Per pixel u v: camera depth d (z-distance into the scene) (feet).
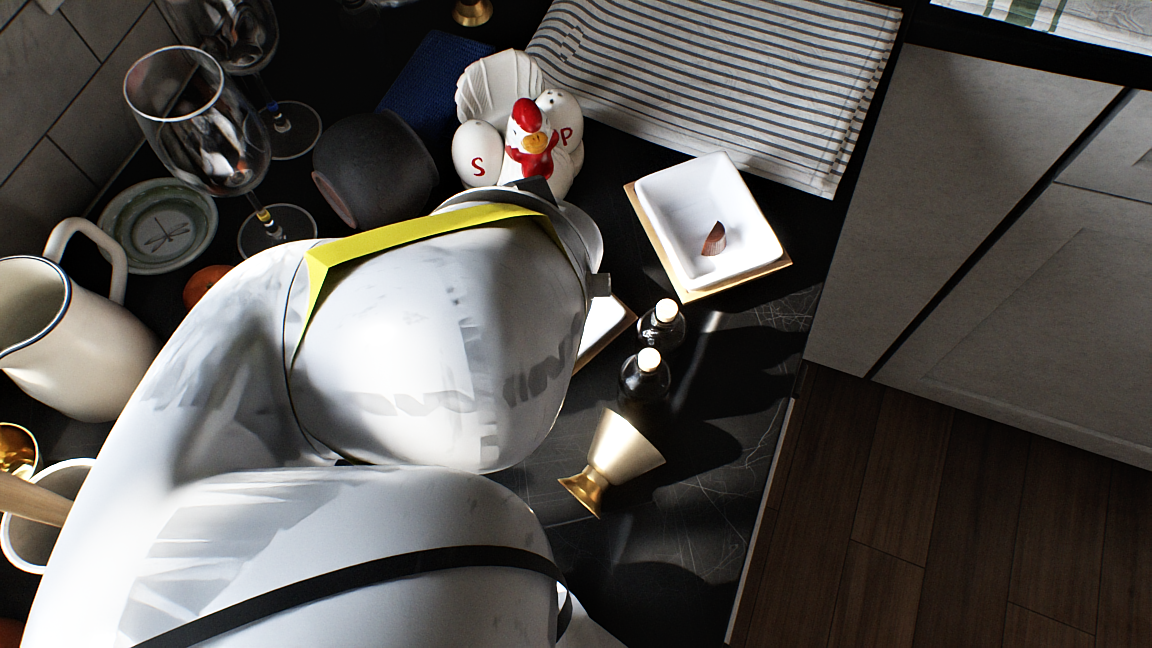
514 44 2.745
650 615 1.977
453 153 2.326
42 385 2.006
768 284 2.342
